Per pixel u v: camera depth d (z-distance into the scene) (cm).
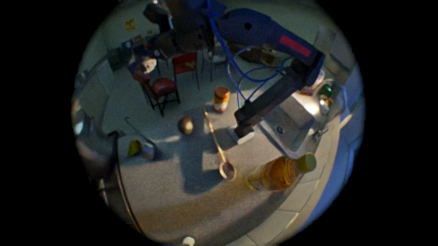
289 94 26.5
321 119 56.8
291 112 76.4
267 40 13.9
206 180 31.5
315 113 60.6
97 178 15.5
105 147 24.6
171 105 173.0
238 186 30.5
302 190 22.0
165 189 26.8
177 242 12.0
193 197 26.6
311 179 23.0
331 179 14.0
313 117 57.9
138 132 39.3
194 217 21.3
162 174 30.4
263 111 30.6
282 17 194.1
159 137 40.4
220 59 214.6
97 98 114.3
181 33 11.9
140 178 26.9
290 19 177.5
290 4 141.1
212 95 198.4
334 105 54.7
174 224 17.8
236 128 42.2
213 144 41.4
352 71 33.3
